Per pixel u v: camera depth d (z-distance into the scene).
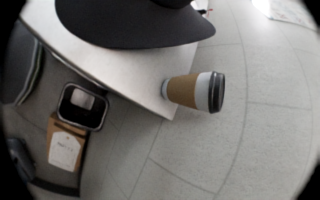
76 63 0.075
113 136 0.378
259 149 0.100
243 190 0.074
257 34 0.183
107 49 0.101
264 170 0.071
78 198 0.307
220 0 0.449
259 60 0.162
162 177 0.181
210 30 0.173
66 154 0.365
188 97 0.135
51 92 0.416
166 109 0.200
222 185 0.106
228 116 0.170
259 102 0.136
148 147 0.249
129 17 0.093
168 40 0.133
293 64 0.081
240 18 0.255
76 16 0.052
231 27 0.267
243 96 0.166
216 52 0.262
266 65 0.145
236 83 0.187
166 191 0.154
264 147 0.094
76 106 0.596
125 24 0.095
